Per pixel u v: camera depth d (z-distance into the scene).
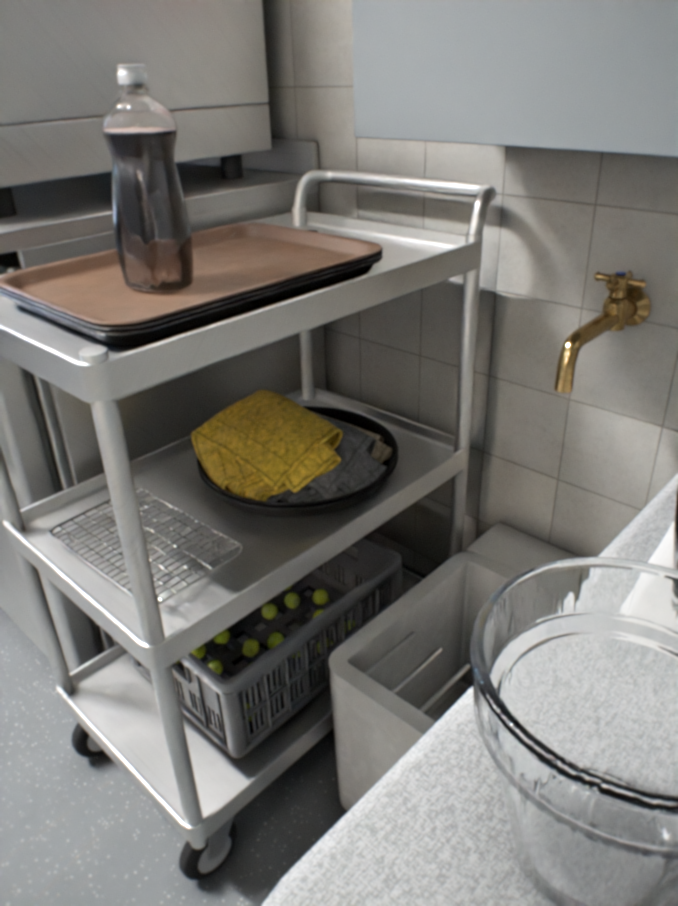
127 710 1.156
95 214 1.014
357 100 0.825
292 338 1.388
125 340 0.710
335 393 1.374
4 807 1.166
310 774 1.212
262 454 1.054
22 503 1.122
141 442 1.200
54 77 0.975
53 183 1.332
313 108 1.255
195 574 0.929
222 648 1.274
